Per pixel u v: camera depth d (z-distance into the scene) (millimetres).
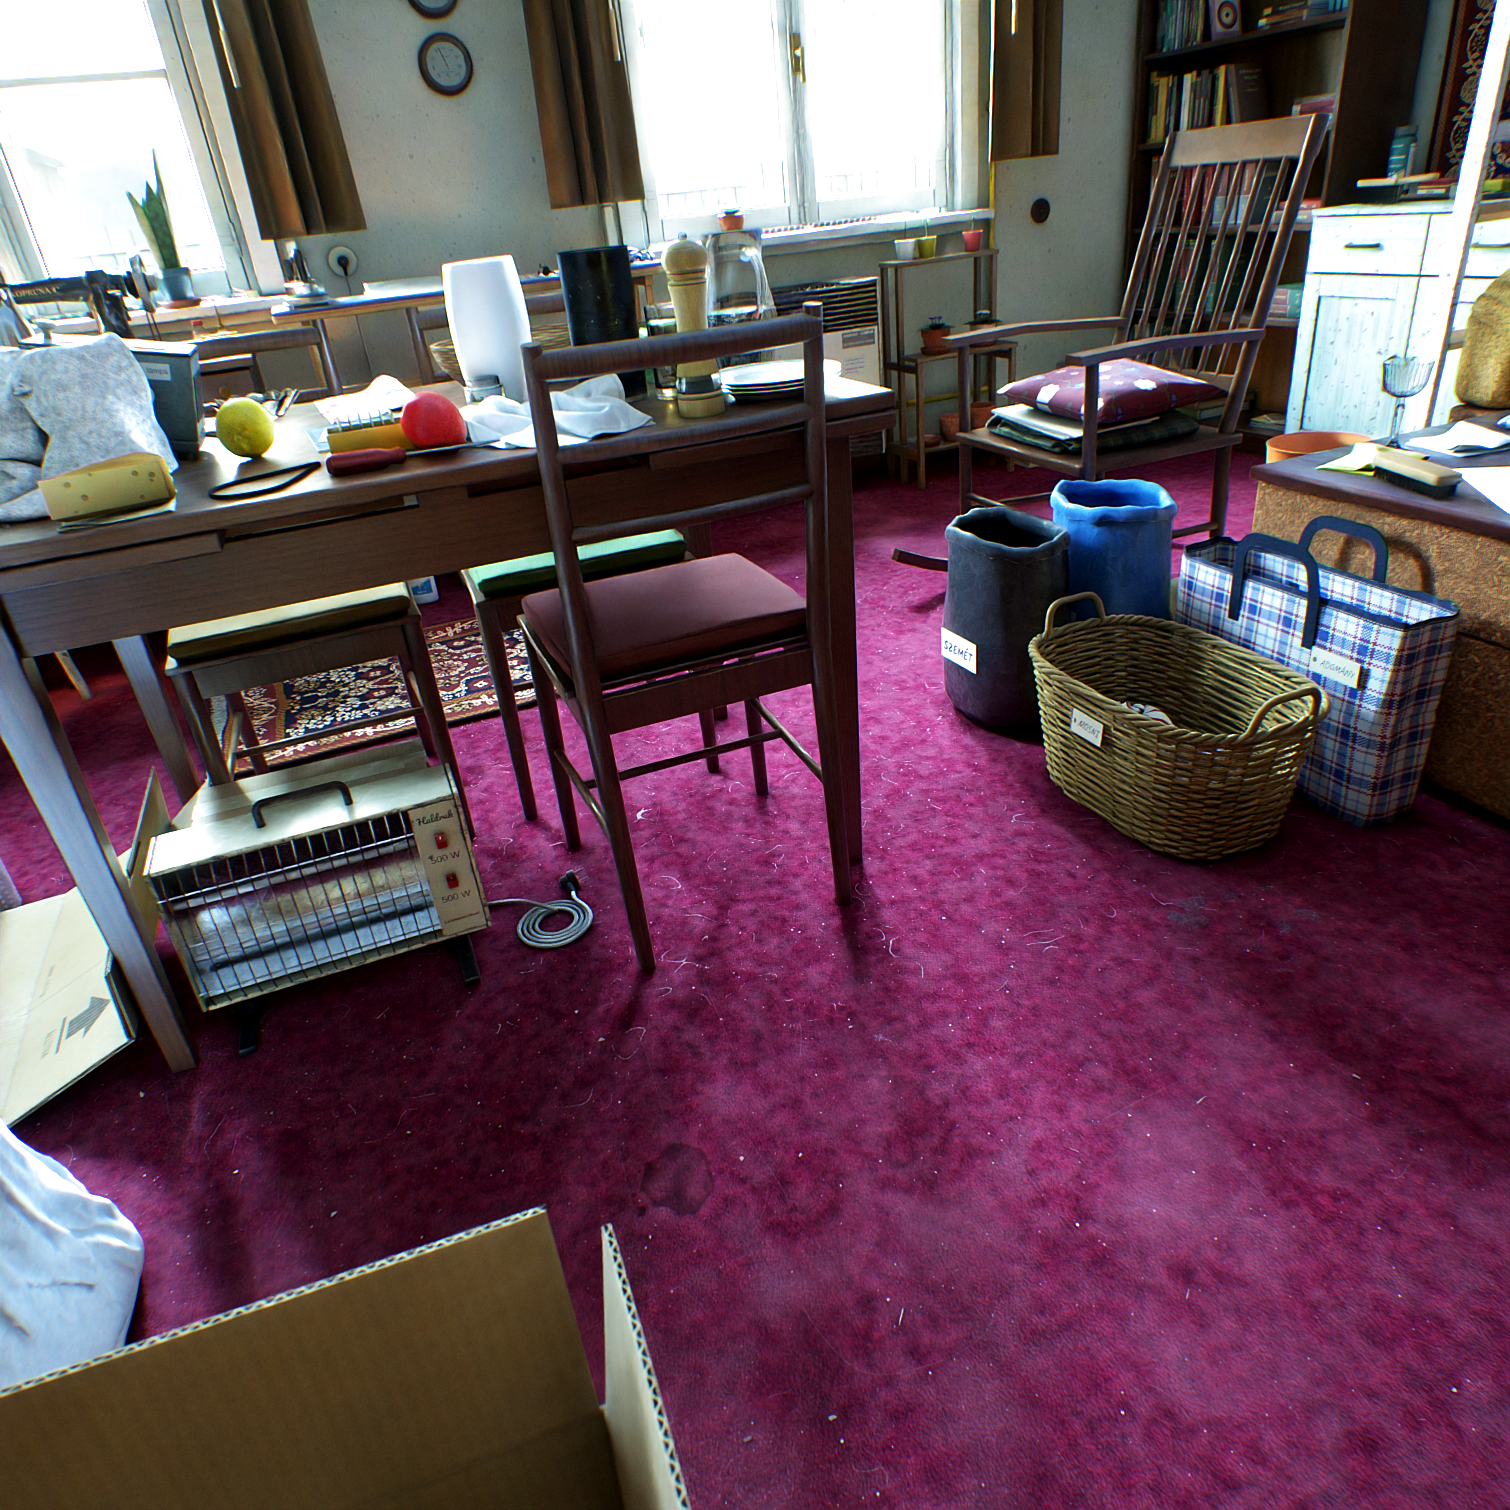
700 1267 1135
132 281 2755
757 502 1343
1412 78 3230
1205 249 3866
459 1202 1242
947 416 3905
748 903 1710
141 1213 1273
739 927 1656
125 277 2753
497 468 1256
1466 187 2335
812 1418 984
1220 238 2485
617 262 1441
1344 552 1816
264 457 1419
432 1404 453
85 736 2592
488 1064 1441
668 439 1252
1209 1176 1173
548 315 3482
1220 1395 966
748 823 1928
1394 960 1447
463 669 2723
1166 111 3829
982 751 2081
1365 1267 1061
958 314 4011
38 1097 1416
